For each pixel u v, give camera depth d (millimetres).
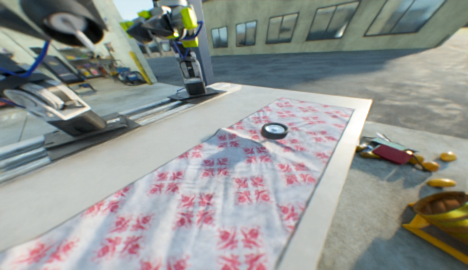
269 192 195
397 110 1647
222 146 292
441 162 966
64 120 287
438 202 619
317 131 313
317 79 3158
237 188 204
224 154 270
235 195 194
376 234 648
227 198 192
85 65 5779
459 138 1159
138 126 359
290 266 130
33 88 230
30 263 143
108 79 5610
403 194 797
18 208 203
